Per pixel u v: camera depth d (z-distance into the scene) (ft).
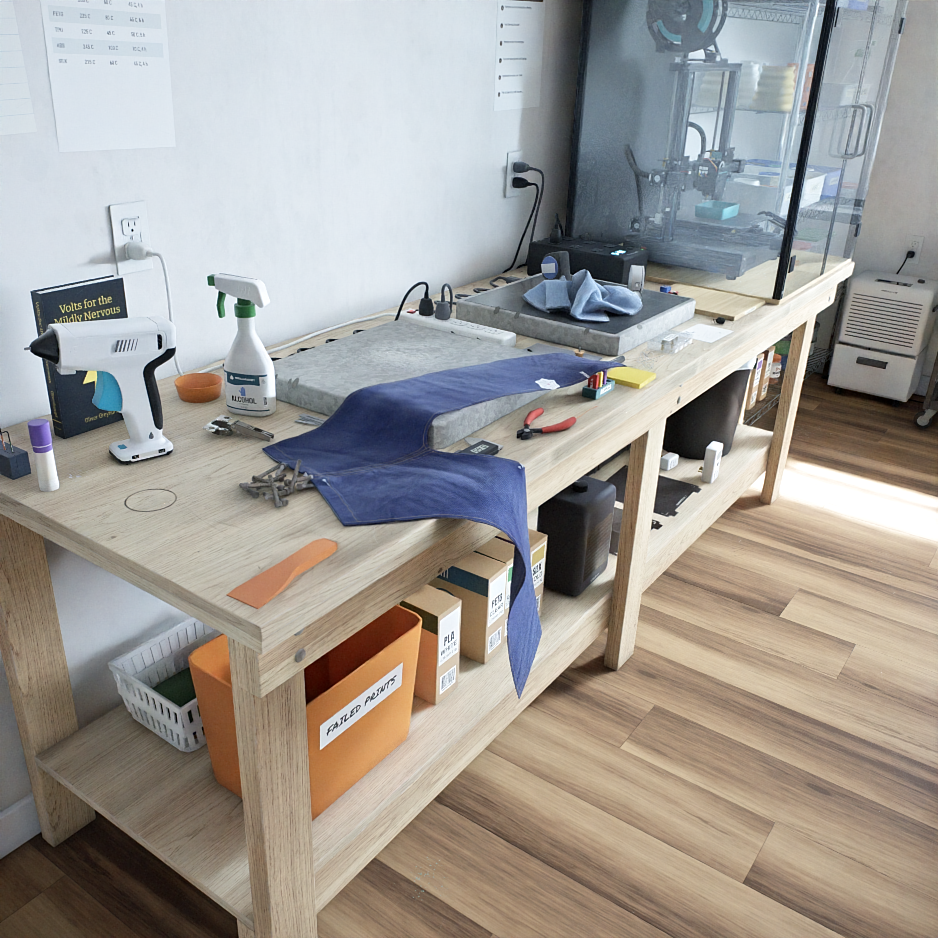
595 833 5.770
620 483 8.687
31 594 4.898
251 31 5.290
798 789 6.177
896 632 7.888
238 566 3.545
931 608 8.249
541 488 4.950
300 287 6.185
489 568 5.941
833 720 6.824
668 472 8.956
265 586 3.400
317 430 4.731
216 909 5.176
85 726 5.443
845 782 6.251
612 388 5.475
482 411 4.818
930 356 13.132
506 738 6.523
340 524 3.875
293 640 3.540
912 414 12.657
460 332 6.207
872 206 12.920
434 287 7.424
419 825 5.778
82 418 4.607
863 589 8.499
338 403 4.861
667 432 9.315
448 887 5.366
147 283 5.187
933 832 5.878
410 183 6.820
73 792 5.043
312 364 5.274
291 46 5.557
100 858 5.463
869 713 6.911
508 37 7.303
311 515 3.938
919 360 12.591
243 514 3.924
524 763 6.305
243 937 4.403
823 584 8.553
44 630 5.029
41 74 4.378
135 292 5.139
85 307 4.448
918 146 12.347
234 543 3.701
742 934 5.152
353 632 3.861
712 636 7.737
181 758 5.234
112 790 4.998
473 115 7.216
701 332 6.645
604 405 5.250
